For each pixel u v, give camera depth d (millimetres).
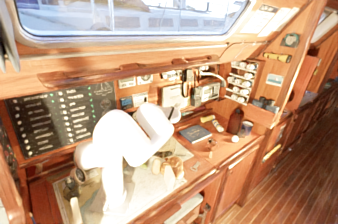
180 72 1249
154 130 562
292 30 1140
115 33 561
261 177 1928
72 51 507
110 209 824
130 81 1031
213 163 1145
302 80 1672
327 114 3775
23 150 802
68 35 472
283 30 1173
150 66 759
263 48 1291
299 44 1121
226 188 1358
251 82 1336
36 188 910
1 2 292
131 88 1062
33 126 800
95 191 915
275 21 1025
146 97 1139
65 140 904
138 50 626
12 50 344
